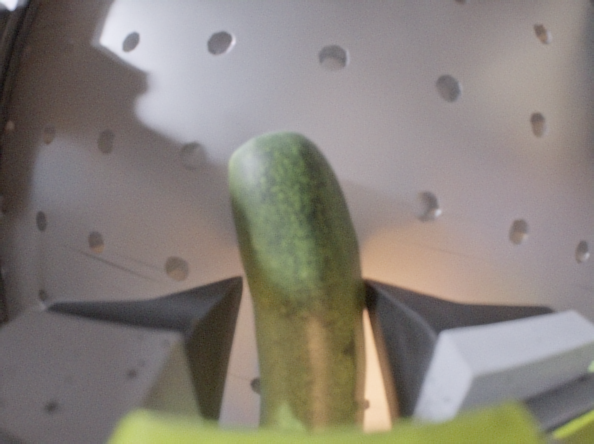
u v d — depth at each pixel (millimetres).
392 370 67
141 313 53
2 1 87
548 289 112
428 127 108
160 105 115
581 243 112
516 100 101
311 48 107
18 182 129
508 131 104
